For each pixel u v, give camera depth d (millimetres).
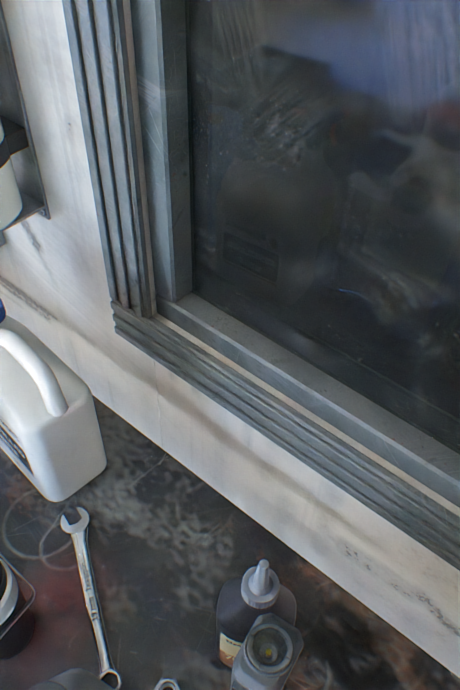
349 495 891
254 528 899
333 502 933
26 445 806
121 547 877
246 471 1068
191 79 714
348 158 1831
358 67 1602
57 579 846
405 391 833
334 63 1501
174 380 1051
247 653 462
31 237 1100
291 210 1717
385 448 791
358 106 1713
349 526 942
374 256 2016
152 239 870
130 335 1027
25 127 888
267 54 1280
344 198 1957
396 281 1976
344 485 847
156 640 795
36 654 782
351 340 2345
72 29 678
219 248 1522
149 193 812
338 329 2289
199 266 932
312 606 826
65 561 863
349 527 944
